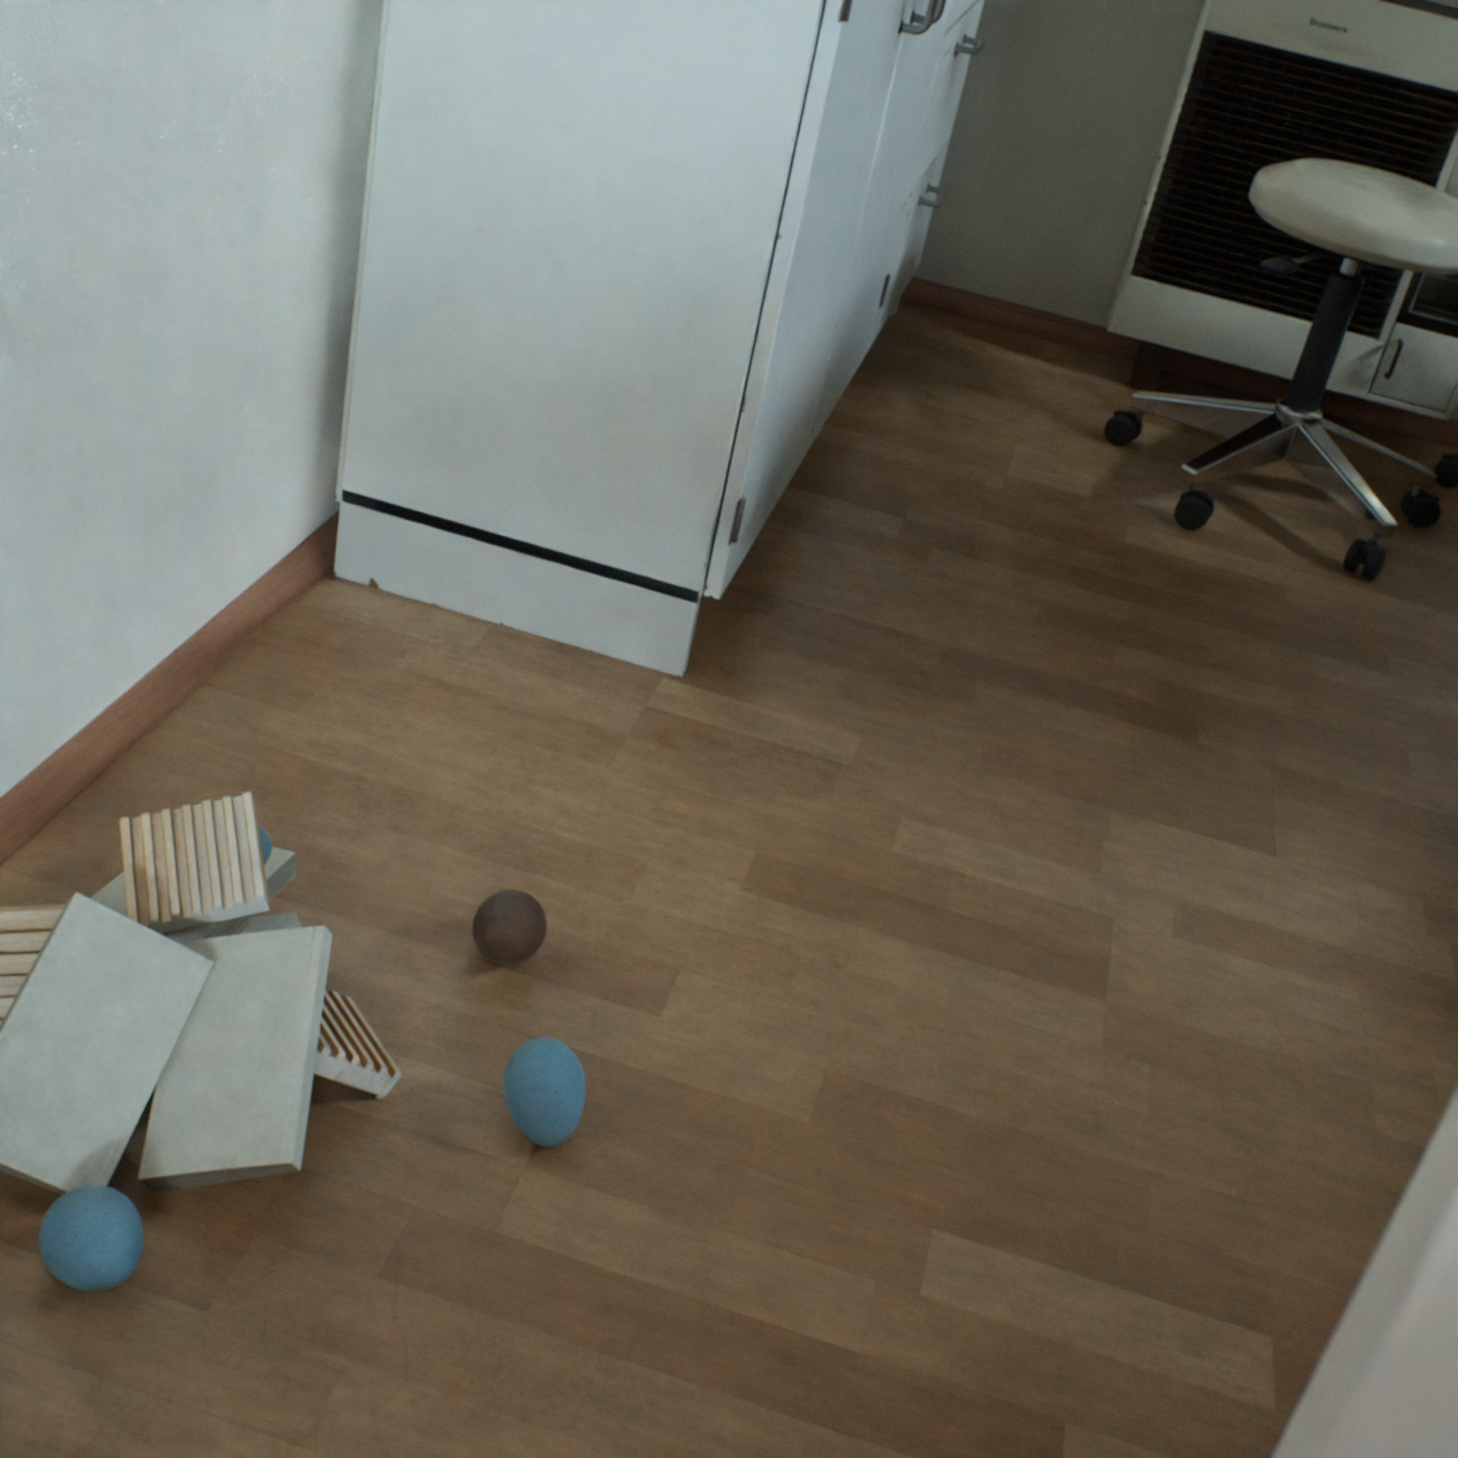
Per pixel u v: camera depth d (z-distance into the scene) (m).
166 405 1.543
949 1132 1.399
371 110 1.790
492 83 1.699
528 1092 1.281
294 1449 1.055
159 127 1.402
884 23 1.886
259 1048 1.223
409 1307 1.157
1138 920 1.703
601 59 1.667
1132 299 2.989
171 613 1.668
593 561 1.893
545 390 1.821
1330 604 2.454
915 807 1.797
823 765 1.832
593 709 1.838
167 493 1.591
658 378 1.789
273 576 1.865
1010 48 3.069
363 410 1.877
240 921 1.370
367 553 1.950
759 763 1.811
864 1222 1.300
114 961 1.221
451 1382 1.115
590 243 1.745
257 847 1.325
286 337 1.744
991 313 3.255
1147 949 1.664
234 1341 1.110
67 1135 1.168
